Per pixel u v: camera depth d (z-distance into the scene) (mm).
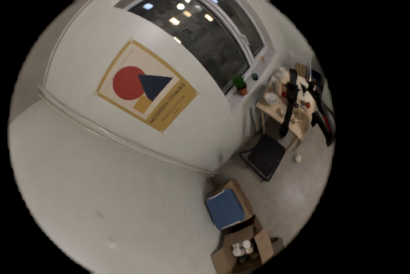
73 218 125
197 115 740
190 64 500
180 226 465
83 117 458
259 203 628
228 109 776
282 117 437
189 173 1174
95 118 547
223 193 705
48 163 180
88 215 203
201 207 763
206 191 1071
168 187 756
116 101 531
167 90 575
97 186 370
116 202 379
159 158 935
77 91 394
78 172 329
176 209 596
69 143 379
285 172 527
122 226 277
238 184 988
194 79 566
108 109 545
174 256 209
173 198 681
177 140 846
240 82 626
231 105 796
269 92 571
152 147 828
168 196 670
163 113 664
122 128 653
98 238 132
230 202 601
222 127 892
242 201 643
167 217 491
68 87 344
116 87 481
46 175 134
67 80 313
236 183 949
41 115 214
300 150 404
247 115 893
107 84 451
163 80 531
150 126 702
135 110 602
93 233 139
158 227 387
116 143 639
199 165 1216
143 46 378
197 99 658
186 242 343
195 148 973
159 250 230
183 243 329
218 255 211
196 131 836
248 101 775
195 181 1109
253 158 751
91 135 578
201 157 1107
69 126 439
